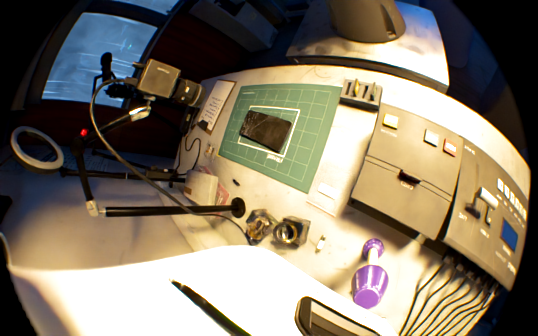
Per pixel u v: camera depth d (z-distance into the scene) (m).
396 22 0.143
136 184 0.717
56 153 0.205
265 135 0.393
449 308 0.108
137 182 0.742
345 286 0.270
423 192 0.143
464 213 0.104
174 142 1.514
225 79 0.542
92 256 0.240
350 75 0.268
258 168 0.416
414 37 0.149
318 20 0.312
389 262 0.223
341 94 0.266
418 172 0.148
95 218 0.354
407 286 0.191
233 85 0.501
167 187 0.676
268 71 0.409
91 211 0.165
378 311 0.217
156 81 0.165
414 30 0.138
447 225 0.122
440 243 0.159
